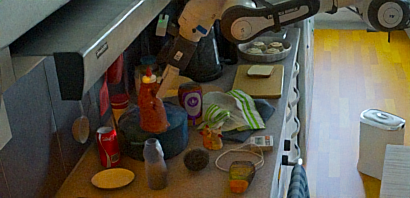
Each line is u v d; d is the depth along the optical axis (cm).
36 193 146.2
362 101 423.7
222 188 162.7
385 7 149.7
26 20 79.8
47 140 153.1
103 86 182.4
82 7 99.1
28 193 141.8
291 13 147.5
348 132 381.5
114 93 204.9
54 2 88.6
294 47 264.7
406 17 152.7
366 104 419.2
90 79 77.5
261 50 257.8
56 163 158.7
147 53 242.4
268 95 215.0
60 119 161.2
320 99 426.9
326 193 318.8
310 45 362.2
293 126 286.7
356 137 375.4
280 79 227.7
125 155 178.7
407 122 393.9
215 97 211.0
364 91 439.4
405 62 492.7
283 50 259.6
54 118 157.4
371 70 476.6
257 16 144.4
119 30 86.5
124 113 181.8
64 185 162.9
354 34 557.9
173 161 175.7
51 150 155.5
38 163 147.7
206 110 199.9
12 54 78.5
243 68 238.2
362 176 334.0
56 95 158.4
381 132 318.8
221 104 207.1
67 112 165.9
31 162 143.7
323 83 453.0
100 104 181.7
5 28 73.9
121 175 167.3
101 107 182.5
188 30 150.8
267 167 172.8
